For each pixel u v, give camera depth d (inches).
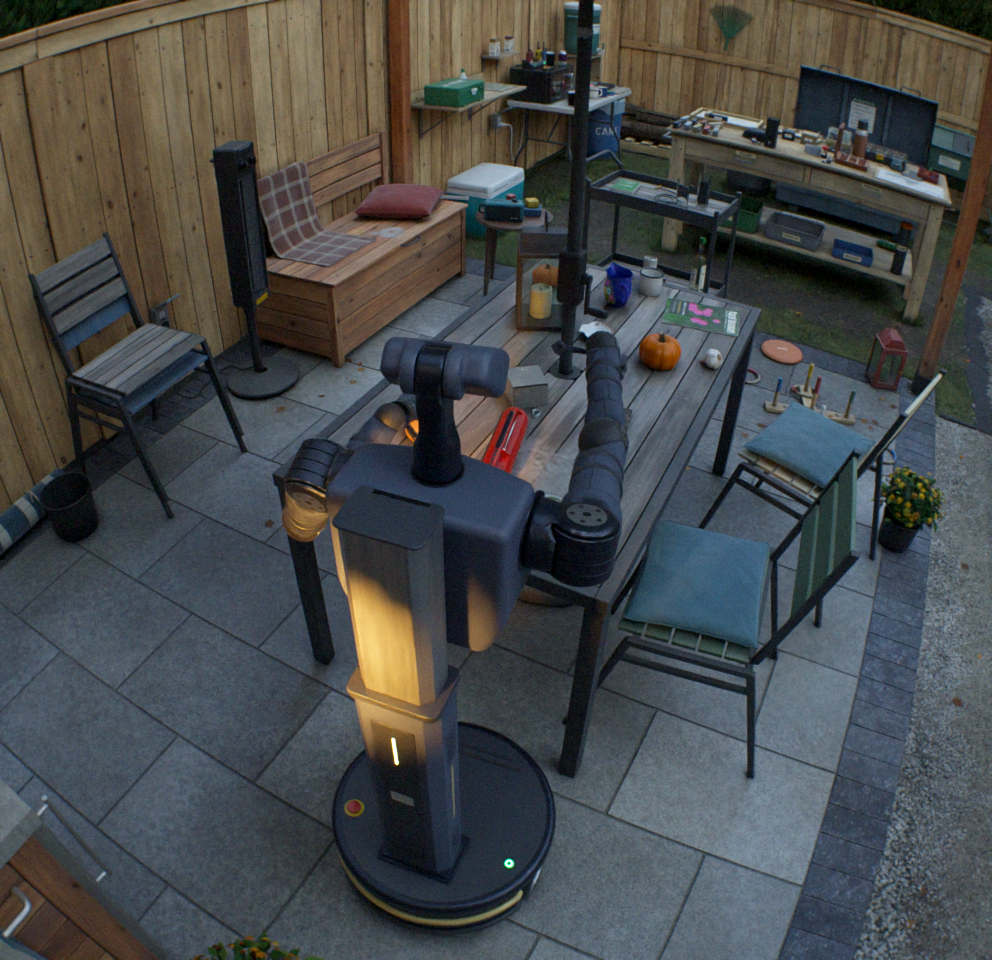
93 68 98.39
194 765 82.96
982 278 202.45
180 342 114.93
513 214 159.21
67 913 46.17
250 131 135.40
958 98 227.27
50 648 94.72
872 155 170.02
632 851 76.05
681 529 85.46
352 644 97.86
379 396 87.83
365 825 67.93
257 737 86.55
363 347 154.99
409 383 41.73
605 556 45.49
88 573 105.93
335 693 91.92
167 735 85.84
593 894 72.32
